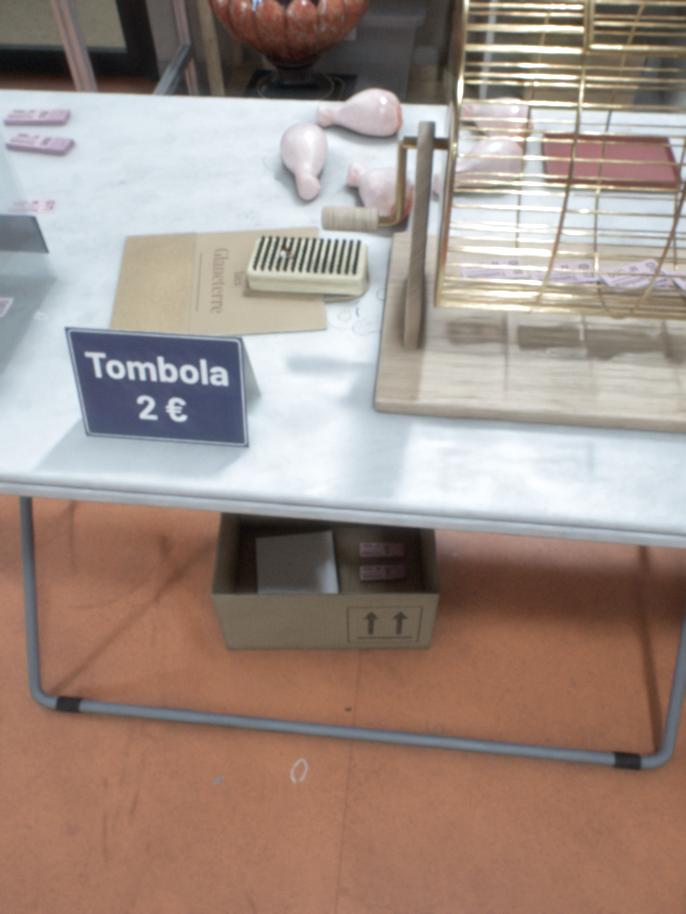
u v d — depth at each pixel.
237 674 1.298
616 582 1.401
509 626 1.348
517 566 1.426
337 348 0.737
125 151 0.983
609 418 0.654
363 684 1.283
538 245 0.810
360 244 0.793
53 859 1.119
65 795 1.176
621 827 1.136
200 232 0.865
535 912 1.068
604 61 2.158
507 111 0.942
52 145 0.980
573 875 1.097
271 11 1.694
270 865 1.110
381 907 1.075
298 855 1.118
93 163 0.965
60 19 1.604
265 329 0.753
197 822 1.149
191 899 1.084
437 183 0.892
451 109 0.555
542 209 0.507
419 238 0.643
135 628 1.355
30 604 1.209
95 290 0.799
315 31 1.743
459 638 1.334
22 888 1.096
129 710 1.238
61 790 1.181
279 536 1.459
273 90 1.964
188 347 0.608
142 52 2.658
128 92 2.671
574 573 1.414
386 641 1.297
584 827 1.137
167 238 0.852
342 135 1.002
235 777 1.190
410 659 1.311
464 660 1.308
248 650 1.325
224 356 0.609
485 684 1.280
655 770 1.188
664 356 0.697
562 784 1.177
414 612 1.214
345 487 0.628
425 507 0.617
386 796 1.169
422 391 0.673
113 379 0.632
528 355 0.701
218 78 2.267
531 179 0.927
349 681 1.287
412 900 1.079
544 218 0.873
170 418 0.648
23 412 0.687
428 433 0.665
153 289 0.794
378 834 1.135
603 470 0.636
